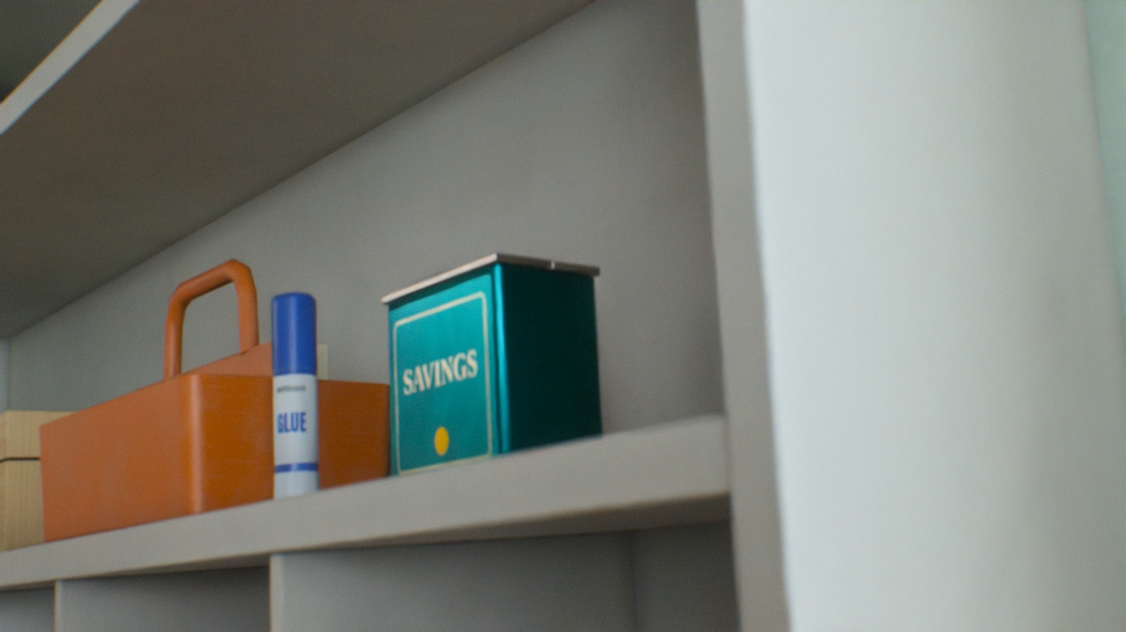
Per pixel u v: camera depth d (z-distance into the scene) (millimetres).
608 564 716
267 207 1103
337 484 809
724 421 369
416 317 640
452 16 790
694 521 644
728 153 371
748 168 365
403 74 875
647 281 735
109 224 1167
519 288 600
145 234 1208
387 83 889
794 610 345
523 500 437
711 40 380
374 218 968
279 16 771
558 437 604
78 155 981
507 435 583
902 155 421
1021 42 497
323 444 805
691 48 719
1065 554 460
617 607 716
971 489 421
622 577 722
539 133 820
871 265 398
